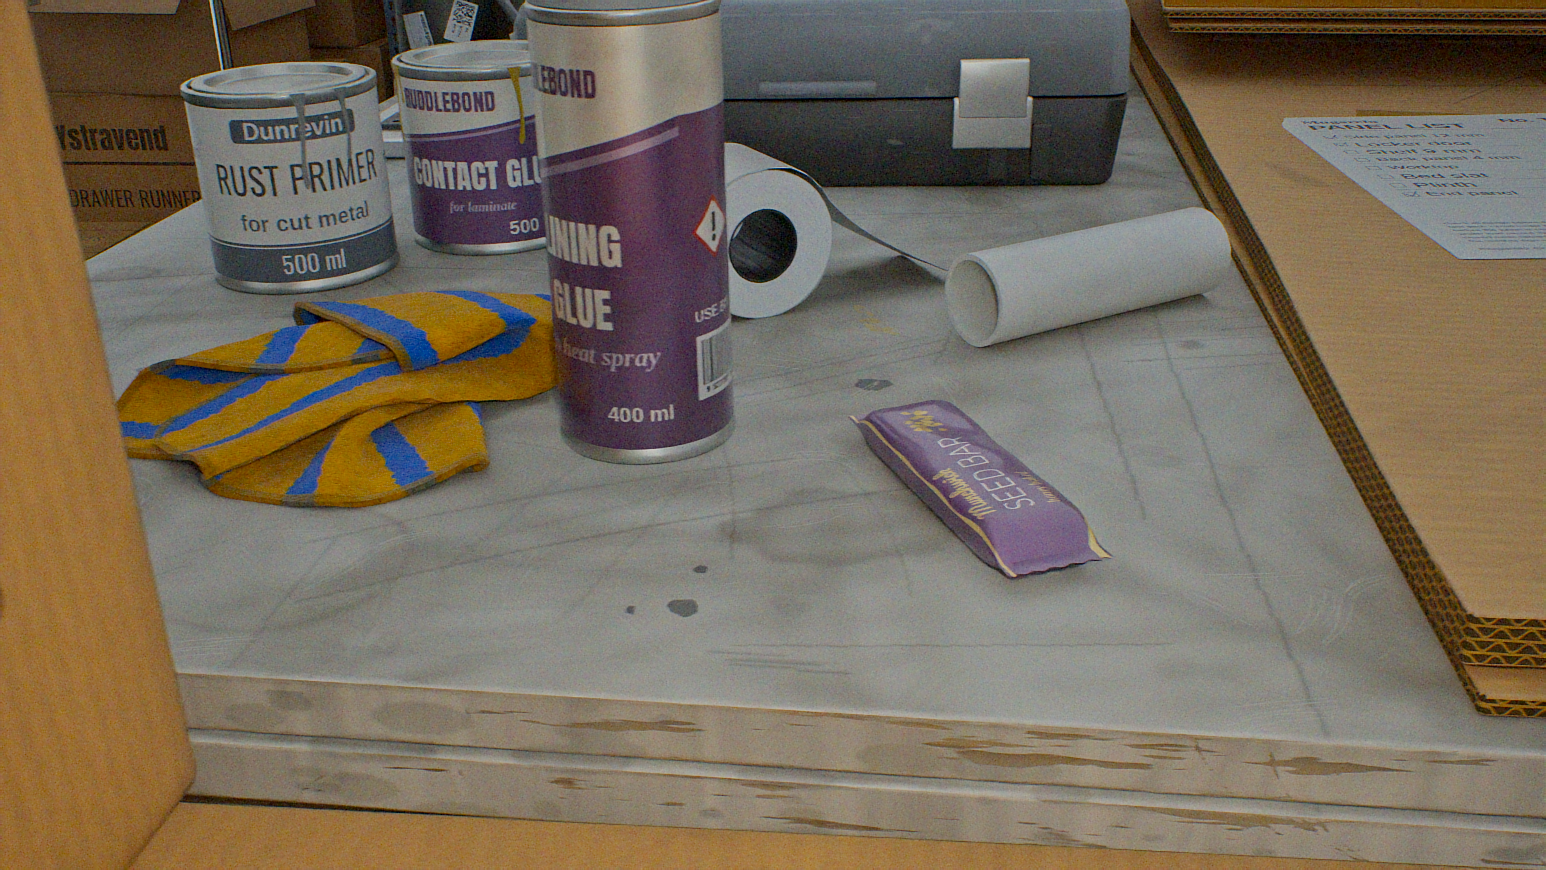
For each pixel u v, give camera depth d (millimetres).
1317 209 721
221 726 417
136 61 3371
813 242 665
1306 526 472
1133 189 860
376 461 524
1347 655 403
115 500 294
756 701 390
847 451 534
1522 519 423
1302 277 622
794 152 870
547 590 447
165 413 572
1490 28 968
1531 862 371
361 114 710
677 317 509
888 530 477
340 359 575
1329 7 978
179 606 443
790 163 874
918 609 431
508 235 767
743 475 518
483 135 744
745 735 393
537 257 764
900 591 441
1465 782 368
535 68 488
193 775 328
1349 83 1016
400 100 762
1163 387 582
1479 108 932
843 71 846
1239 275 709
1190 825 381
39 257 267
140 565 303
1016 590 440
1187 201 833
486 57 780
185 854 309
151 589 308
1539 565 396
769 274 667
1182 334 637
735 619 428
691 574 454
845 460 527
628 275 499
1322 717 377
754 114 860
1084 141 855
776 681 398
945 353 622
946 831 393
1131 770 380
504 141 748
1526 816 369
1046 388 584
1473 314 583
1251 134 872
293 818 319
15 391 262
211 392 579
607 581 451
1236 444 531
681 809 402
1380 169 795
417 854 307
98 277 751
